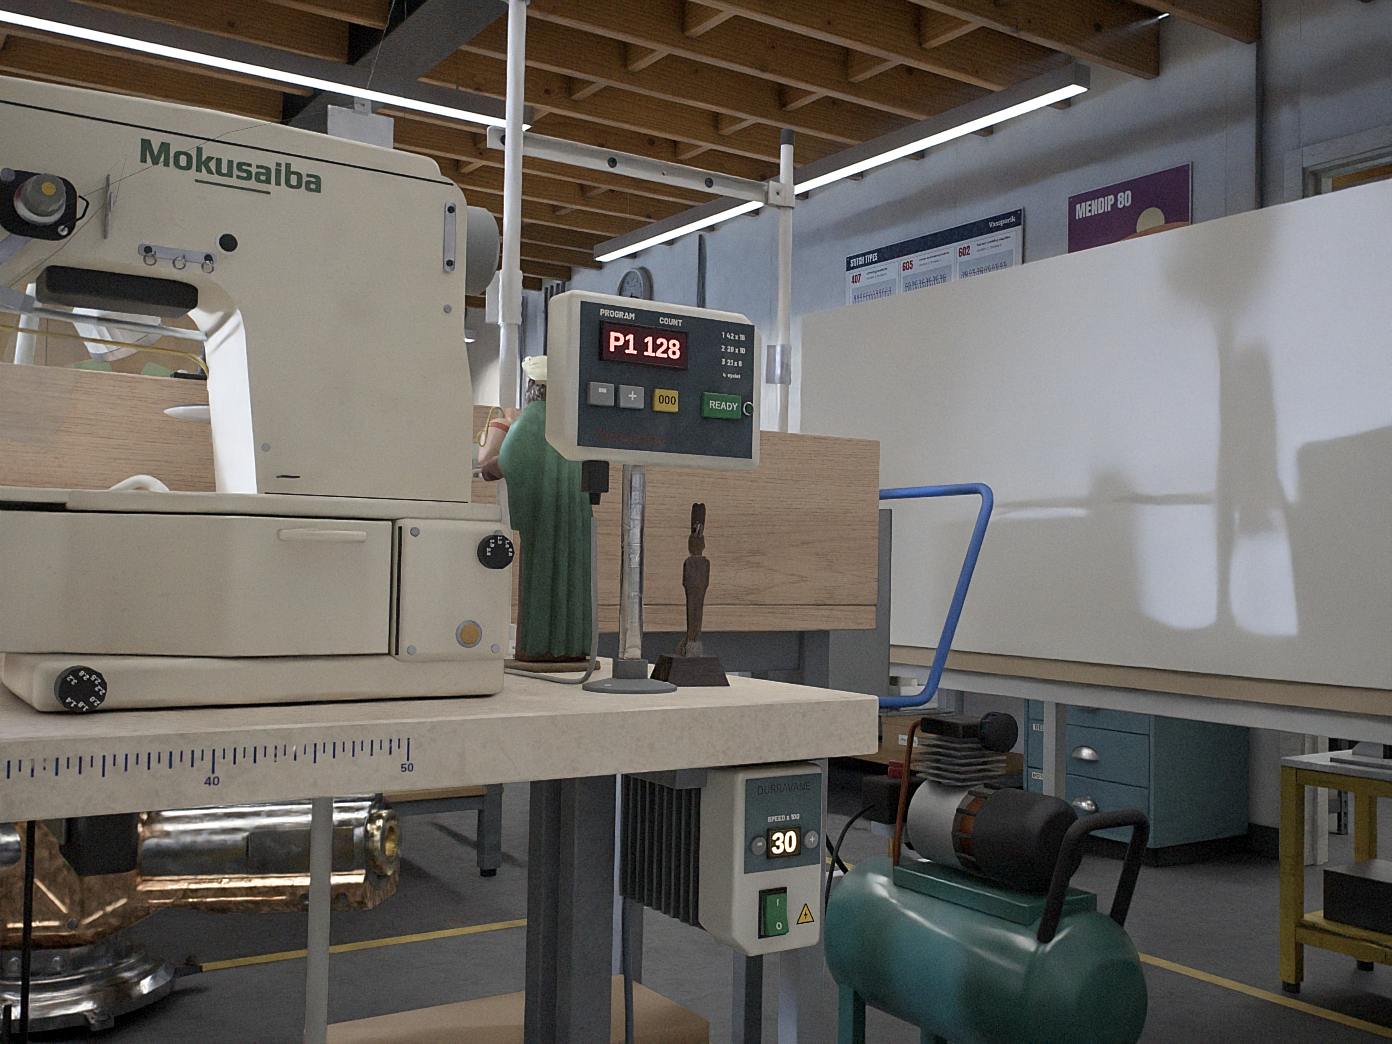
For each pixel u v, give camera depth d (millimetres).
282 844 2365
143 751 640
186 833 2388
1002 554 2273
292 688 759
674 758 804
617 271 7445
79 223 755
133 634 742
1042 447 2206
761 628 1533
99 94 768
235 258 801
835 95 4698
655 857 966
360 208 844
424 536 801
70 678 678
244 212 805
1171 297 2005
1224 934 3166
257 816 2392
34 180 702
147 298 803
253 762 668
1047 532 2191
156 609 742
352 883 2327
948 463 2389
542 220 6547
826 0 4163
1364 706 1740
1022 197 4950
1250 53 4177
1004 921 1842
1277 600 1842
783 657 1610
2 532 730
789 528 1557
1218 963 2928
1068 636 2147
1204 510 1944
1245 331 1898
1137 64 4396
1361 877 2679
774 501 1546
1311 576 1802
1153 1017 2563
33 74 4661
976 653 2324
